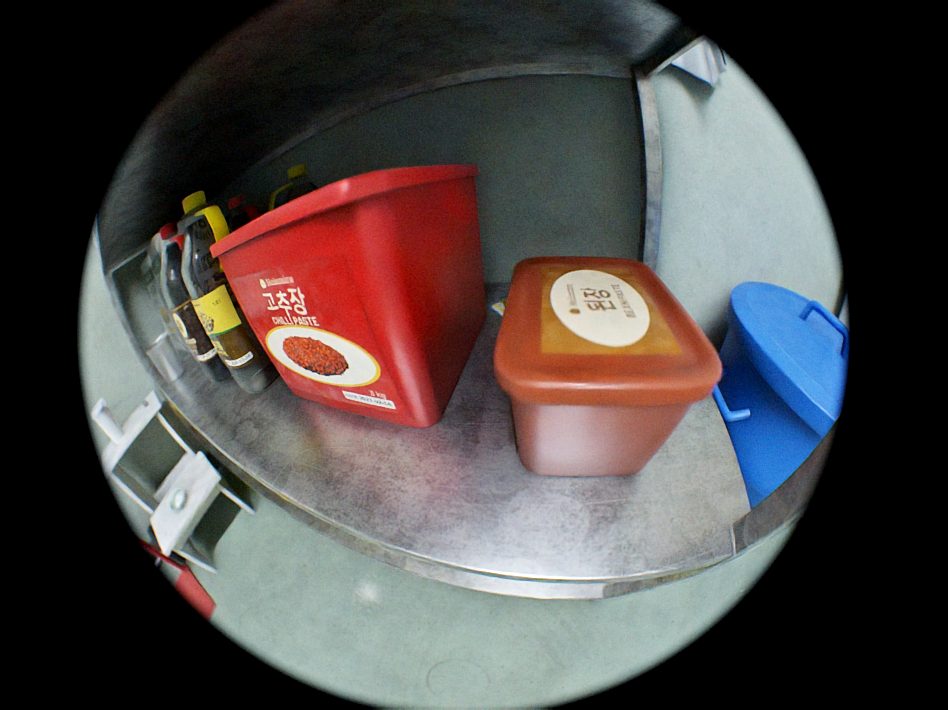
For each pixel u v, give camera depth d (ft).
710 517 0.398
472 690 0.692
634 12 0.289
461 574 1.370
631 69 0.766
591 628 1.029
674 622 0.750
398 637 1.161
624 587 0.814
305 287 0.643
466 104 1.261
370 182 0.452
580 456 0.573
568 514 0.563
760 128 0.605
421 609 1.410
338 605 1.376
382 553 1.532
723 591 0.720
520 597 1.433
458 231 0.933
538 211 1.559
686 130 0.929
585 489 0.612
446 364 0.922
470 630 1.221
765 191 0.850
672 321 0.522
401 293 0.625
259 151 1.382
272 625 0.990
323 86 0.833
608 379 0.409
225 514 2.019
